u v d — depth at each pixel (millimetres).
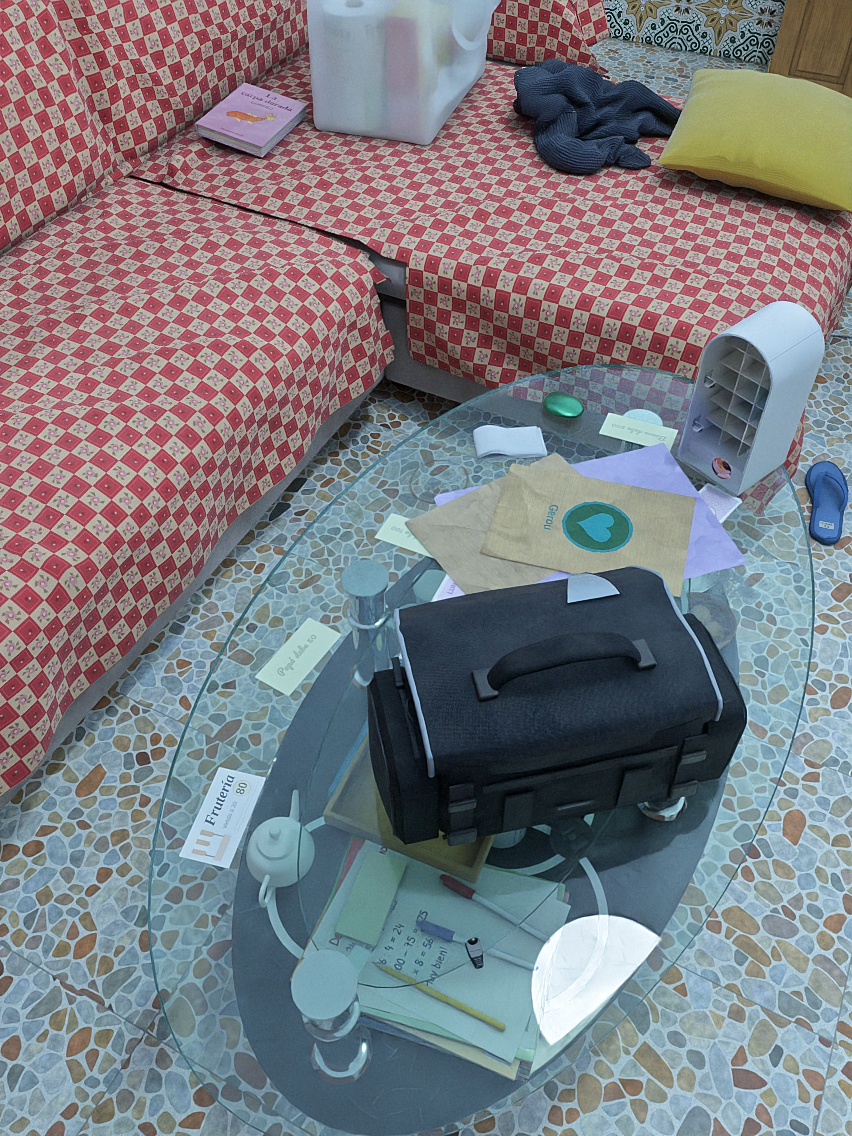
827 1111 1242
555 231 1844
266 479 1720
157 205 1933
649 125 2063
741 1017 1315
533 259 1781
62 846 1484
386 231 1862
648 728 930
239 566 1859
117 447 1468
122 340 1615
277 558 1872
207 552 1613
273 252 1812
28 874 1456
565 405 1465
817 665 1694
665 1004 1325
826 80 2974
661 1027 1306
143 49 1961
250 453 1652
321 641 1200
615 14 3472
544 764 926
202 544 1580
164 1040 1302
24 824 1509
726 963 1361
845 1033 1302
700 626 1044
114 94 1930
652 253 1788
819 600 1791
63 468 1426
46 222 1861
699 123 1892
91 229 1848
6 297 1700
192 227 1868
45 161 1818
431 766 913
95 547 1385
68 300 1697
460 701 926
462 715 919
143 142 2019
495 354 1871
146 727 1622
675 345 1676
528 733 908
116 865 1463
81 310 1663
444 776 933
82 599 1369
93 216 1885
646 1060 1280
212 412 1554
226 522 1666
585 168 1958
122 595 1455
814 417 2133
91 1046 1298
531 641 968
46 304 1686
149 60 1977
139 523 1440
